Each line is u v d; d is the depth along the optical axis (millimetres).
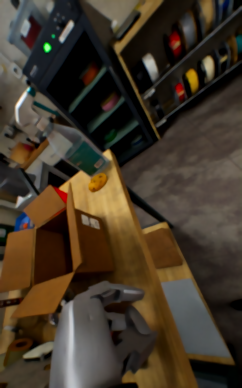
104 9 923
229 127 1143
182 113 1486
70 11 759
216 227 984
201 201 1098
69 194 242
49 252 361
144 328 139
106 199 395
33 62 908
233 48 1016
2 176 914
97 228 343
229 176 1033
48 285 244
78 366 81
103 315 119
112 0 898
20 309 233
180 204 1193
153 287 244
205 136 1246
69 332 98
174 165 1348
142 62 1047
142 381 211
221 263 906
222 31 1078
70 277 218
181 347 211
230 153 1077
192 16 853
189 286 787
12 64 1065
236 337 769
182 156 1325
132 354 112
